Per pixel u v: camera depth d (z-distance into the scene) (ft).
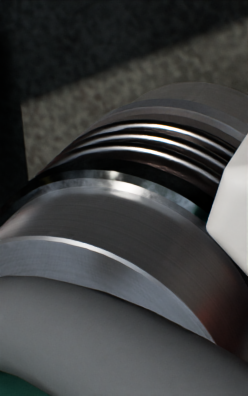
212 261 0.277
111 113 0.363
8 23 0.421
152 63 0.398
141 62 0.401
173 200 0.283
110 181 0.290
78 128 0.436
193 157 0.316
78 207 0.280
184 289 0.258
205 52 0.384
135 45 0.397
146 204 0.283
